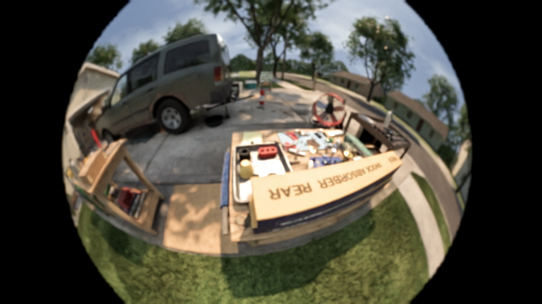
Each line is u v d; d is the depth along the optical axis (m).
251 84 4.907
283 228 0.271
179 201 0.908
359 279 0.358
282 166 0.457
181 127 1.677
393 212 0.788
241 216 0.303
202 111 2.322
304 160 0.495
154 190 0.749
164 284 0.245
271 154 0.480
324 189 0.199
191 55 1.835
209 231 0.757
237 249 0.681
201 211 0.881
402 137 0.606
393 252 0.412
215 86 1.411
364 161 0.266
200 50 1.801
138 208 0.528
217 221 0.838
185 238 0.657
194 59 1.967
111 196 0.454
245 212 0.314
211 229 0.774
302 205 0.176
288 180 0.214
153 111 1.355
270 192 0.193
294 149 0.544
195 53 1.844
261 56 5.452
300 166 0.467
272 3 2.074
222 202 0.392
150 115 1.315
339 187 0.202
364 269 0.423
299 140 0.605
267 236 0.263
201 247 0.637
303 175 0.224
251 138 0.593
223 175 0.489
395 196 0.936
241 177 0.406
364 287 0.272
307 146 0.569
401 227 0.565
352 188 0.199
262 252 0.683
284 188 0.200
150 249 0.433
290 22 4.393
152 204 0.670
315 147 0.562
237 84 3.565
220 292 0.375
